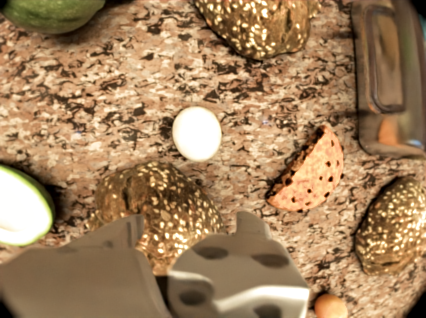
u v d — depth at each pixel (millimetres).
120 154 189
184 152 170
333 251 224
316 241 220
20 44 169
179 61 187
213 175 201
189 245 164
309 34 188
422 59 134
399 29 146
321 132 192
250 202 207
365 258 211
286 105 202
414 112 146
